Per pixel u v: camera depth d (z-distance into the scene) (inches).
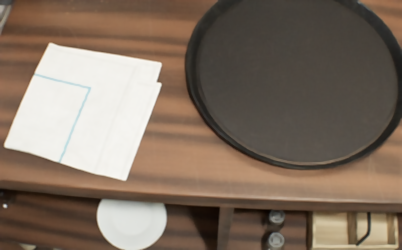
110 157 28.67
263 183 27.98
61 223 49.46
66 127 29.49
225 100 30.22
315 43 32.18
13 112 30.20
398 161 28.47
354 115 29.70
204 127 29.62
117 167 28.38
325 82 30.79
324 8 33.59
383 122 29.46
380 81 30.83
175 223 49.53
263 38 32.35
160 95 30.65
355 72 31.14
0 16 32.60
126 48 32.31
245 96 30.34
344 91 30.48
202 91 30.54
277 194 27.67
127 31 32.96
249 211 50.05
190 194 27.75
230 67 31.31
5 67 31.82
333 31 32.66
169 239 48.77
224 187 27.89
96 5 34.10
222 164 28.53
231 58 31.63
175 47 32.30
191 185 27.96
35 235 48.81
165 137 29.34
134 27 33.11
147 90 30.71
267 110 29.89
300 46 32.06
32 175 28.24
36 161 28.65
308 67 31.30
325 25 32.89
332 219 49.21
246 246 48.38
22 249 63.35
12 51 32.42
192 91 29.72
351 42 32.24
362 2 34.18
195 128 29.60
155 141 29.22
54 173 28.30
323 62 31.48
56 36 32.90
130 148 28.93
